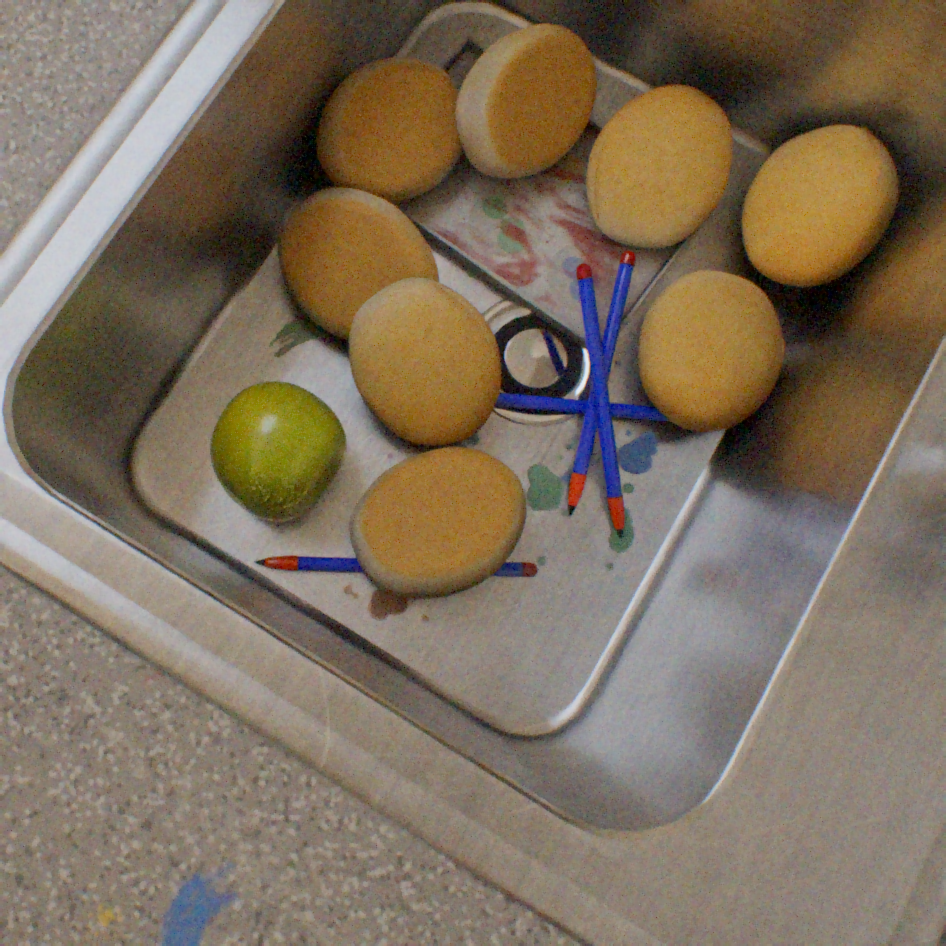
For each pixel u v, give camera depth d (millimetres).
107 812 359
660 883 351
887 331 455
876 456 396
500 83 534
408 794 357
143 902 352
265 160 520
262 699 365
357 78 540
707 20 548
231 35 431
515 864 351
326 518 554
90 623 373
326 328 557
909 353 422
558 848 354
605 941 345
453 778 359
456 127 569
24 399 409
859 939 347
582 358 576
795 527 425
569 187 597
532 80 545
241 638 371
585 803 395
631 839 355
